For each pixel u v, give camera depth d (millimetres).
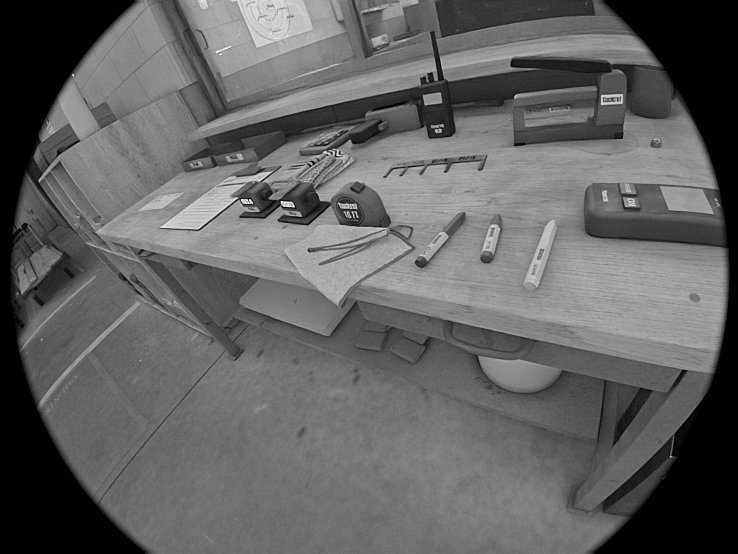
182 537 995
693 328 218
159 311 2268
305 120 1159
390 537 866
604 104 446
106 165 1192
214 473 1177
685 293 243
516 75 728
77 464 1358
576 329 265
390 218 489
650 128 472
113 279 3076
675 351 223
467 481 925
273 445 1210
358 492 993
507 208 418
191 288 1602
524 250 349
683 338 216
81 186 1124
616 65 596
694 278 250
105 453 1383
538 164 482
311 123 1155
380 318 541
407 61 894
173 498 1129
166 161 1402
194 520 1042
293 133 1156
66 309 2942
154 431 1421
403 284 366
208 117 1442
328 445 1150
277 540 934
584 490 695
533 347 394
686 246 278
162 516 1074
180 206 924
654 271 272
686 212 268
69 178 1346
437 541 823
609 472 533
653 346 232
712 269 247
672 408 340
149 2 1076
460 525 839
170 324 2088
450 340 408
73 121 1148
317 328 1296
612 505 668
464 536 813
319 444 1163
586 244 326
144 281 1745
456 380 984
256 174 893
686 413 330
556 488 829
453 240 401
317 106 883
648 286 263
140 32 1218
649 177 377
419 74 686
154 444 1360
